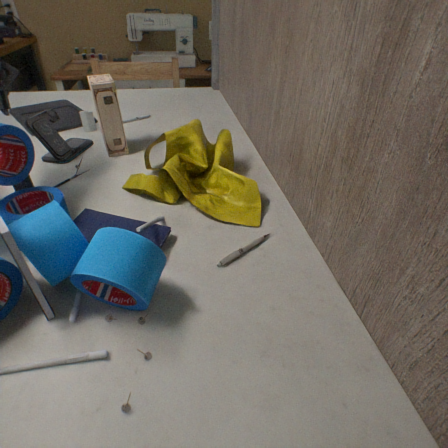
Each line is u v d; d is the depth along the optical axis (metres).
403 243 0.367
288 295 0.504
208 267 0.549
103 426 0.349
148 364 0.407
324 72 0.509
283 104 0.698
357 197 0.450
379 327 0.426
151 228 0.595
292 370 0.405
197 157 0.774
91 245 0.423
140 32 1.868
